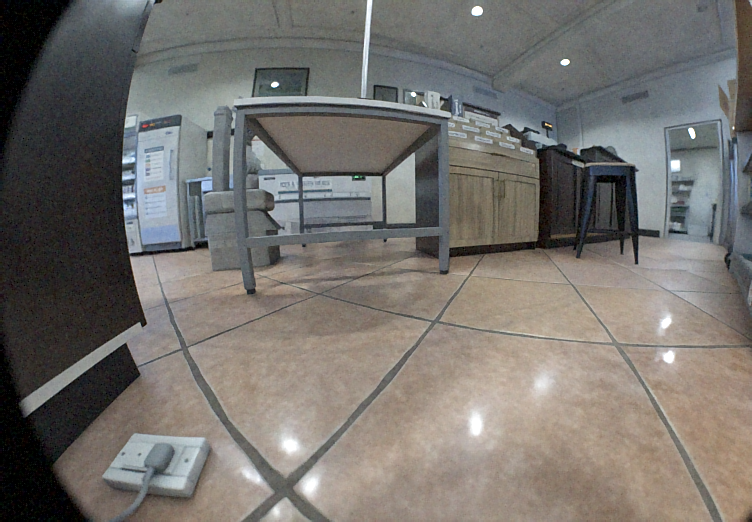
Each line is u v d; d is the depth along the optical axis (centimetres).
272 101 58.5
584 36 176.8
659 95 211.2
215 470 12.3
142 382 19.0
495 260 123.2
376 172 203.9
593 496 10.7
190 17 115.2
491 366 34.8
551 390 26.9
